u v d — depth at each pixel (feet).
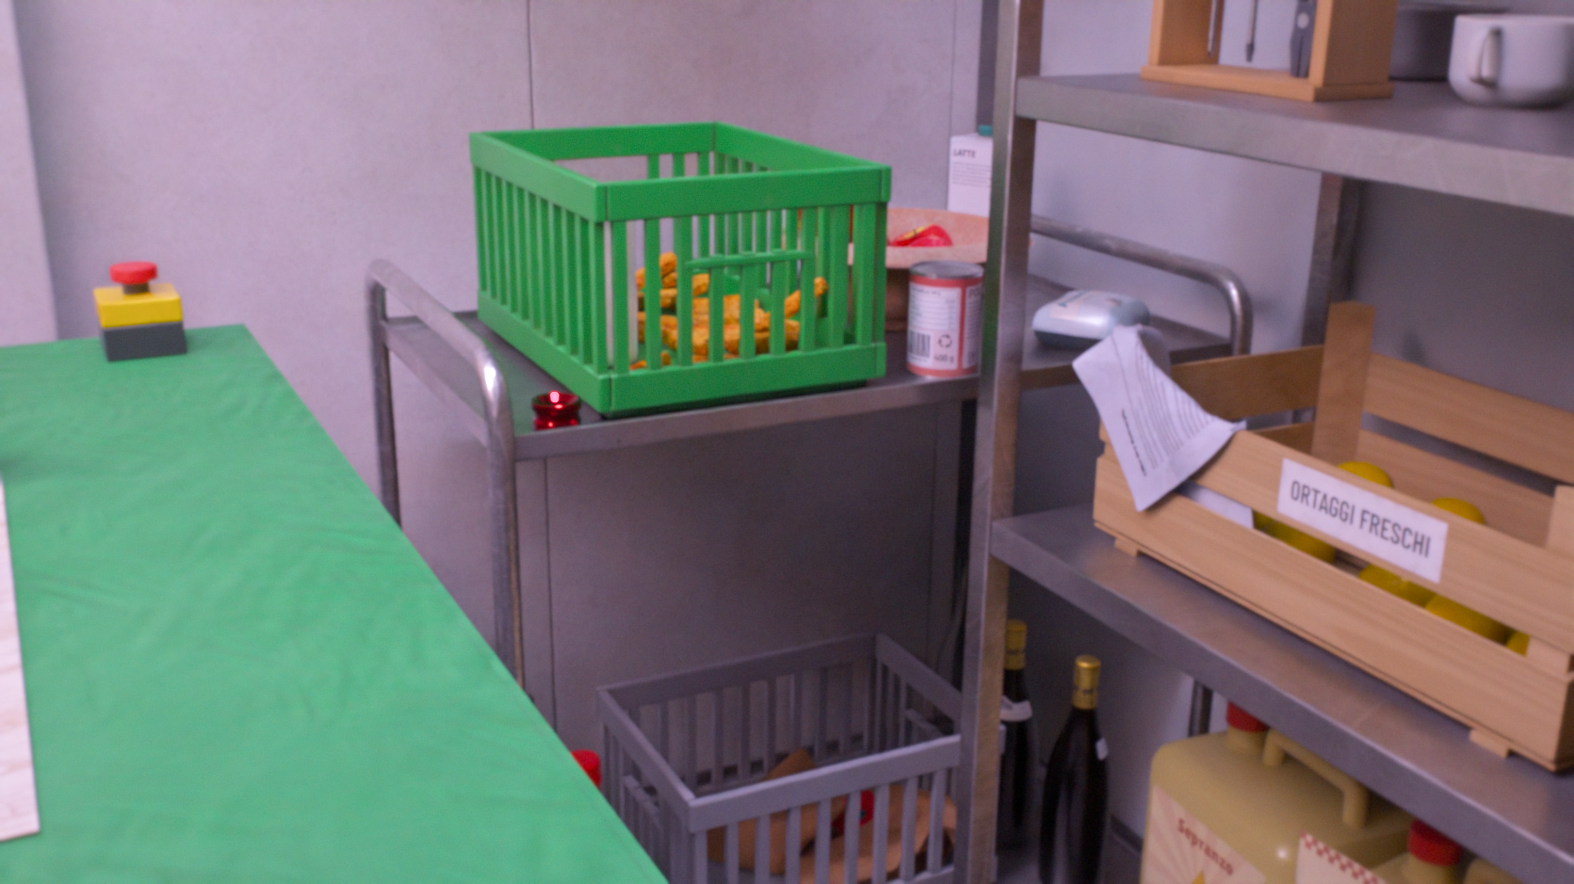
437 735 2.460
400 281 5.141
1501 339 4.859
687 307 4.632
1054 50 6.712
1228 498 4.257
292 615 2.884
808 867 6.122
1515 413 4.509
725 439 6.862
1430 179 3.228
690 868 5.506
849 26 6.561
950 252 5.440
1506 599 3.455
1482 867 4.436
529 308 5.115
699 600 7.040
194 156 5.553
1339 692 3.815
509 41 5.939
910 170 6.895
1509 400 4.522
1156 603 4.313
